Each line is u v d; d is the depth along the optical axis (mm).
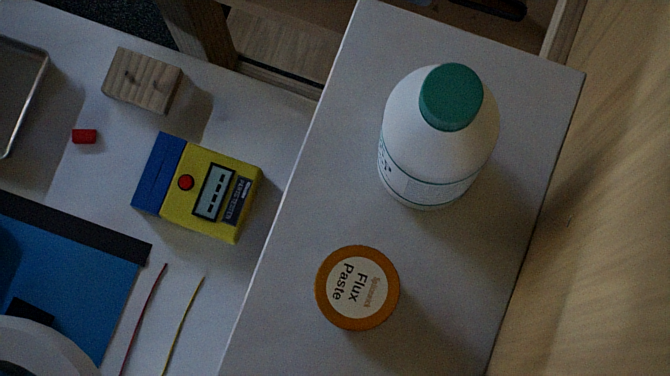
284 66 1728
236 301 1119
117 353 1111
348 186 772
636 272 410
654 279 379
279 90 1154
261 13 1105
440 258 764
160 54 1160
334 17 1083
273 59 1730
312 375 752
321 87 1958
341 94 783
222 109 1151
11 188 1137
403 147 636
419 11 1084
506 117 780
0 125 1144
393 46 788
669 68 488
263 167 1141
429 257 764
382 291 729
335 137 778
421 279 762
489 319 758
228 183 1106
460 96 585
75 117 1149
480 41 789
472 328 757
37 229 1129
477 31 1081
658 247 390
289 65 1729
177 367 1109
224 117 1149
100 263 1123
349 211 769
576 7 980
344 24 1082
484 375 752
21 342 754
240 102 1152
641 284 395
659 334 347
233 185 1107
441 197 710
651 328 360
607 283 455
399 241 766
